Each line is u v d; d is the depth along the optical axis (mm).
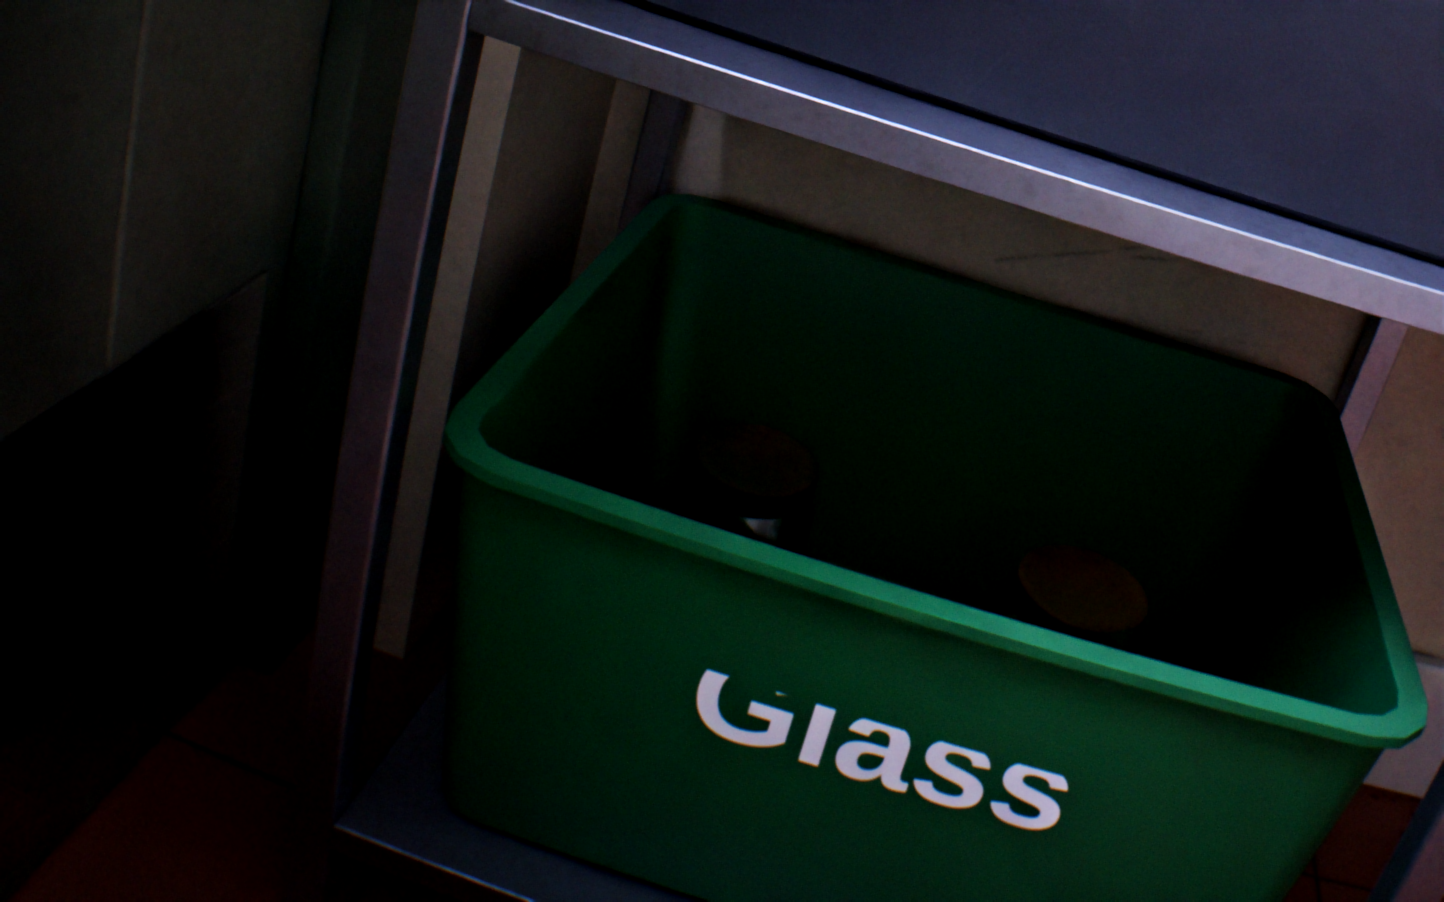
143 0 421
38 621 441
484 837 517
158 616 528
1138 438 732
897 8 438
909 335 731
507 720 501
